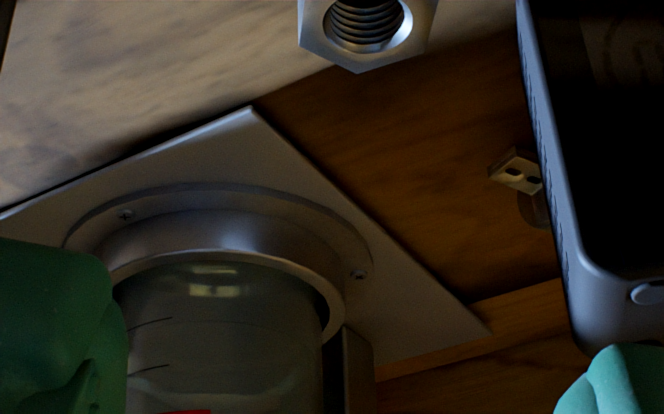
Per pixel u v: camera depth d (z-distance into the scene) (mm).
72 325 87
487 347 400
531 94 215
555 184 189
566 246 185
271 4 228
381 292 342
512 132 275
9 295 86
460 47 244
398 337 374
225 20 232
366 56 221
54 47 237
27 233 299
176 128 267
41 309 86
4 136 267
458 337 377
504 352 404
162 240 281
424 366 414
